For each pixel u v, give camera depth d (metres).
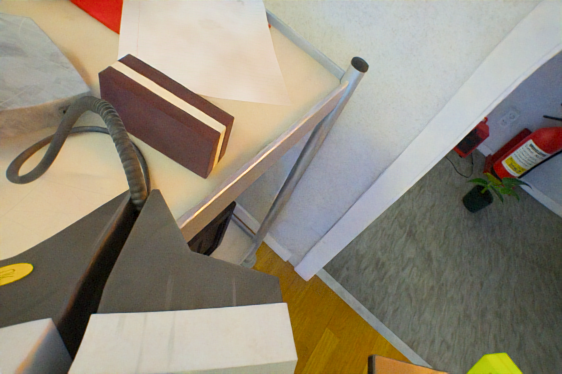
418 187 1.726
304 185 0.920
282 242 1.149
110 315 0.055
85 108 0.120
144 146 0.300
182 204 0.282
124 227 0.097
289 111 0.408
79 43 0.342
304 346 1.042
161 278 0.066
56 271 0.064
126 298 0.061
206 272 0.070
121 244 0.093
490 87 0.514
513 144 2.039
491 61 0.494
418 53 0.564
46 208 0.237
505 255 1.686
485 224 1.769
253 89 0.405
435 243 1.534
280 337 0.057
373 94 0.655
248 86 0.405
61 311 0.056
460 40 0.514
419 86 0.594
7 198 0.232
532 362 1.348
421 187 1.736
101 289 0.075
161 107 0.265
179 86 0.286
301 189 0.937
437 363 1.179
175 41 0.394
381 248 1.394
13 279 0.061
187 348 0.052
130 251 0.074
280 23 0.502
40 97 0.256
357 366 1.067
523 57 0.469
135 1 0.412
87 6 0.373
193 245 0.629
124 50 0.357
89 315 0.068
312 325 1.091
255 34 0.469
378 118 0.676
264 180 1.018
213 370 0.051
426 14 0.523
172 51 0.382
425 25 0.533
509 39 0.467
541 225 1.986
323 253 1.020
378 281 1.292
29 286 0.060
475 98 0.537
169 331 0.054
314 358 1.032
